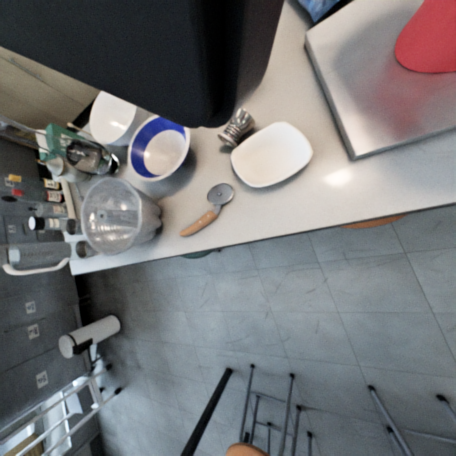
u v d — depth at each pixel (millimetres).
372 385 851
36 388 1459
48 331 1646
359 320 868
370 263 842
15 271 417
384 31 223
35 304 1583
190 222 396
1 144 2133
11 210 1671
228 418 1228
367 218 250
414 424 786
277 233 309
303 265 978
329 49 251
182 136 344
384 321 824
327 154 271
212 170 366
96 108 428
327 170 271
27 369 1452
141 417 1667
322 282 938
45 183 600
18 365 1419
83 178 552
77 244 487
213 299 1258
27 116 1745
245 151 311
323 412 952
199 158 380
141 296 1619
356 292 870
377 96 228
